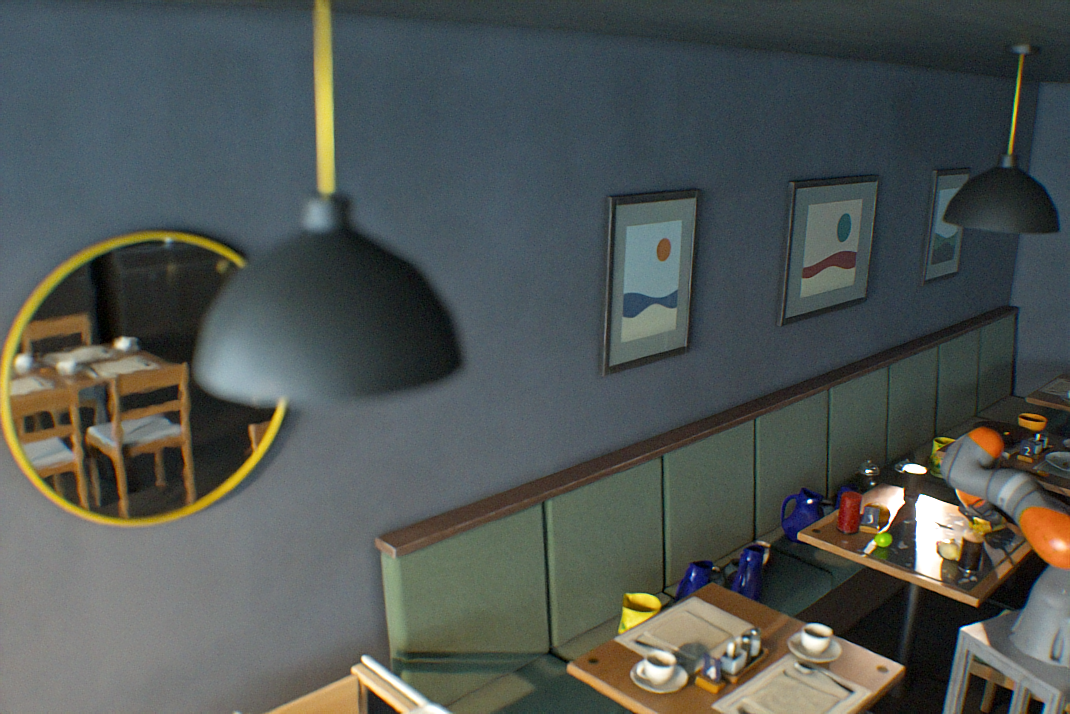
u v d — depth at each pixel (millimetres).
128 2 1957
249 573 2478
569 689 3030
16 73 1833
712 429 3724
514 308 2959
